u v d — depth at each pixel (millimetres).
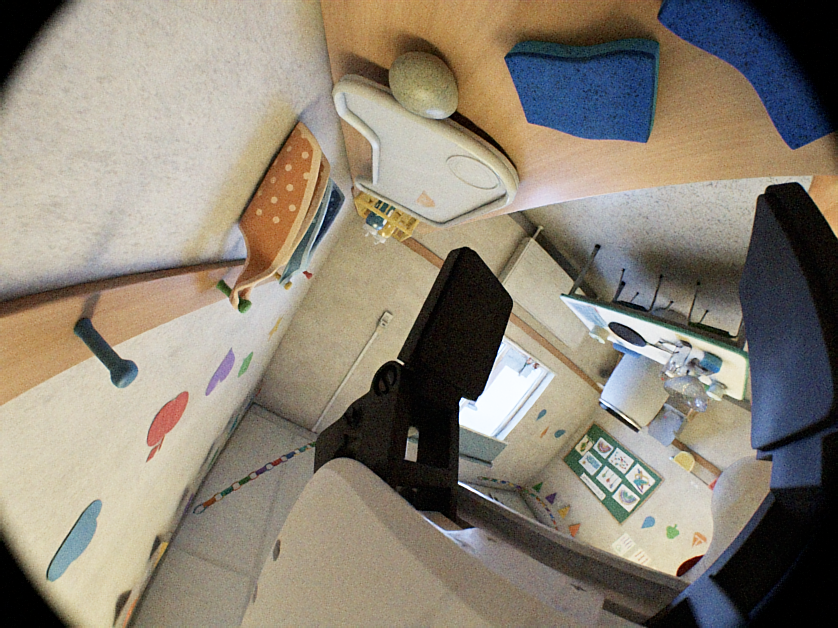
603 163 169
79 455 130
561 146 188
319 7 146
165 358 304
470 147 238
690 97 64
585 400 2579
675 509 1193
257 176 311
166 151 137
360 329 1867
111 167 94
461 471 2482
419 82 160
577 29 78
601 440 2338
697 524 932
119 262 147
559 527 2076
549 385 2369
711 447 1208
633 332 1099
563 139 178
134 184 124
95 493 156
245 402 1460
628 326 1099
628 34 61
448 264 70
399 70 156
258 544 885
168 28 61
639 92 77
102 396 169
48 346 79
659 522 1244
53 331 82
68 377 113
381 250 1747
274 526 1044
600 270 1728
